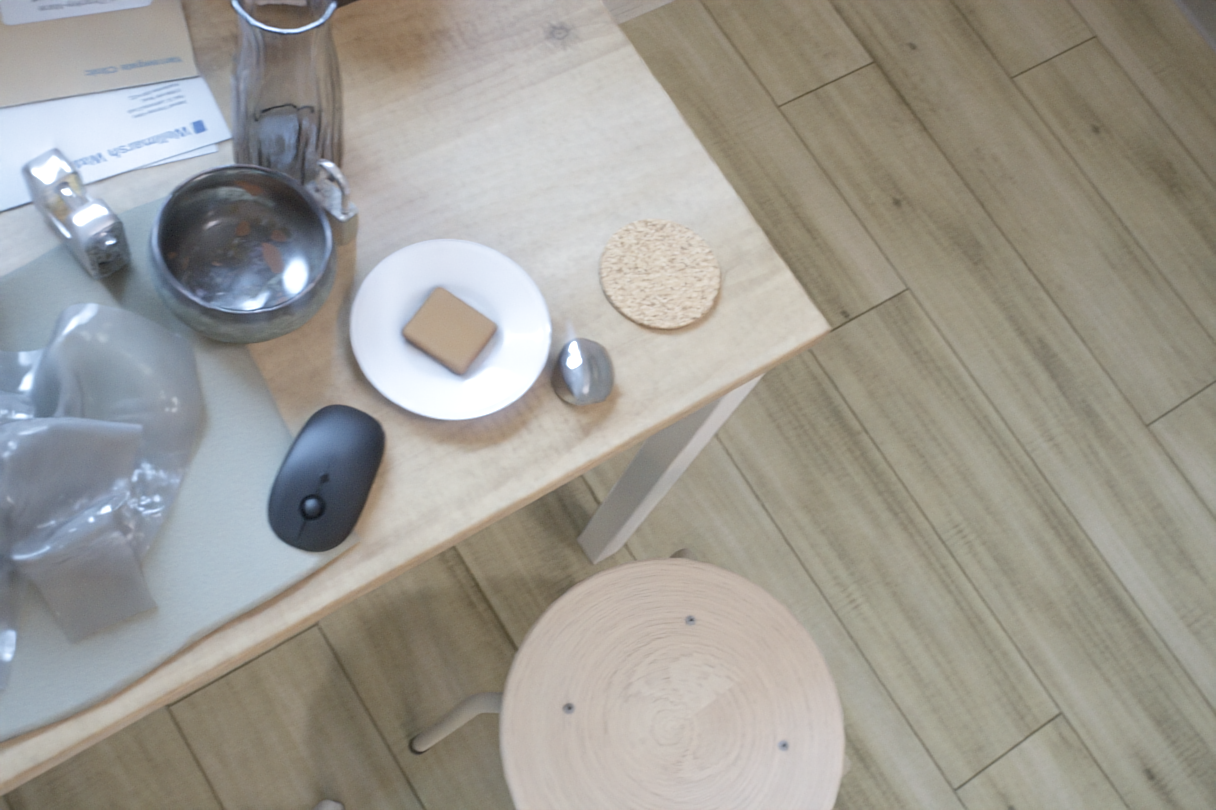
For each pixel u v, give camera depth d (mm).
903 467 1869
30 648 866
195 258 960
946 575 1824
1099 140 2141
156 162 1003
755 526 1794
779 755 1234
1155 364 2012
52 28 1020
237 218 976
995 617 1817
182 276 950
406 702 1625
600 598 1253
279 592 907
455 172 1051
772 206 1976
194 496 921
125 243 942
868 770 1709
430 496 956
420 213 1032
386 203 1030
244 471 933
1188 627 1869
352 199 1025
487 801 1604
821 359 1903
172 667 881
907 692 1755
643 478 1425
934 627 1794
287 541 917
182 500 918
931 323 1960
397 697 1625
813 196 1996
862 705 1737
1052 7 2220
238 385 953
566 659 1226
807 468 1839
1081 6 2233
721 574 1284
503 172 1059
